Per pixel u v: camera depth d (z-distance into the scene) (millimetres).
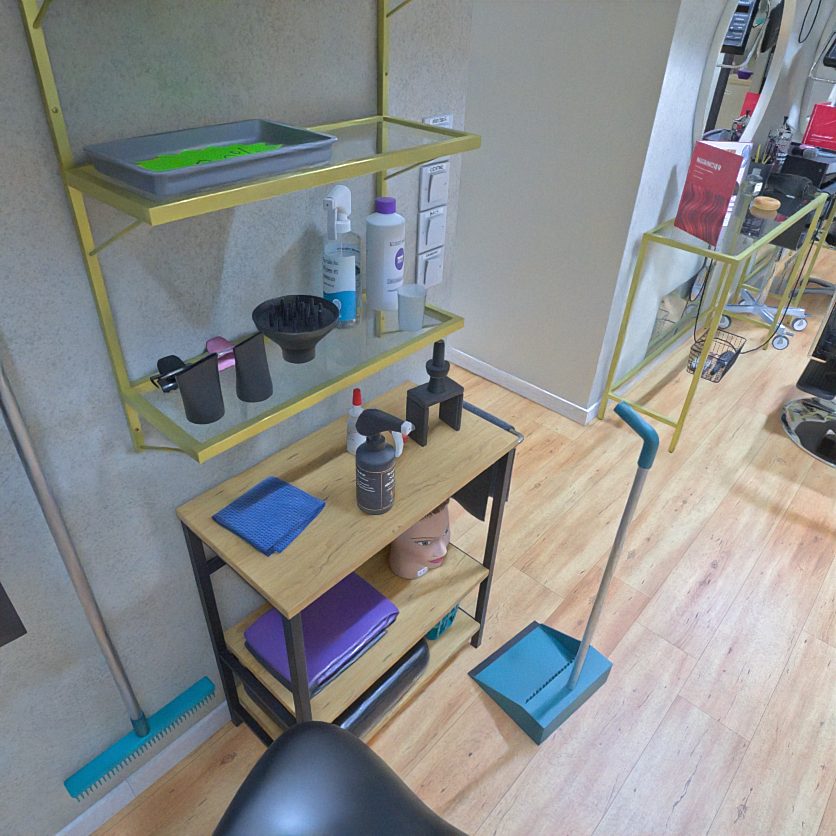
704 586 1927
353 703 1352
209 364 867
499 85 2230
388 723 1536
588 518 2153
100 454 962
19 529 910
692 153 2281
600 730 1541
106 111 766
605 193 2133
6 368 804
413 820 851
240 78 878
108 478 991
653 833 1351
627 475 2348
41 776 1141
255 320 982
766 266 4028
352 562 1022
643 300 2534
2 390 766
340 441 1280
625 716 1573
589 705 1595
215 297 1002
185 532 1132
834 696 1634
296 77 944
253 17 854
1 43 656
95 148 744
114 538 1048
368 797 866
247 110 907
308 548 1042
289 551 1035
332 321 1007
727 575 1967
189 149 832
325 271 1067
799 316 3352
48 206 762
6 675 995
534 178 2291
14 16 655
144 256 883
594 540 2069
